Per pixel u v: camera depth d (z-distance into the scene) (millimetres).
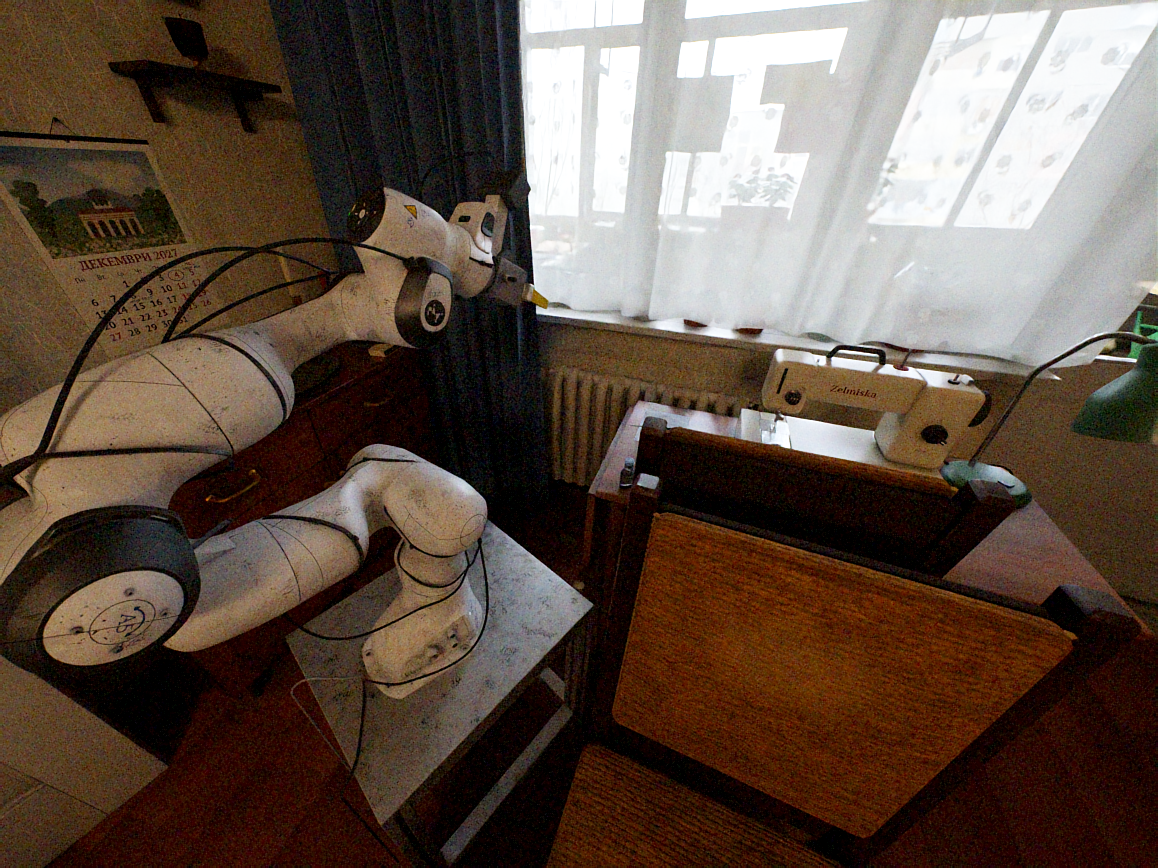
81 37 859
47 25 817
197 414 335
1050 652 357
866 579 392
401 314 485
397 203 454
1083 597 357
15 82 796
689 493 633
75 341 939
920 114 878
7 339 849
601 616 1186
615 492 880
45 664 265
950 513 500
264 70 1176
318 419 1124
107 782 956
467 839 859
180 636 373
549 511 1874
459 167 1149
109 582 278
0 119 789
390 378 1354
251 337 390
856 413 1371
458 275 549
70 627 265
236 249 405
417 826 638
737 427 1052
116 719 1158
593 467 1682
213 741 1116
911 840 972
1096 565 1511
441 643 717
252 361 368
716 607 467
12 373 851
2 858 848
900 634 396
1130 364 1197
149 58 956
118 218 959
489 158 1072
